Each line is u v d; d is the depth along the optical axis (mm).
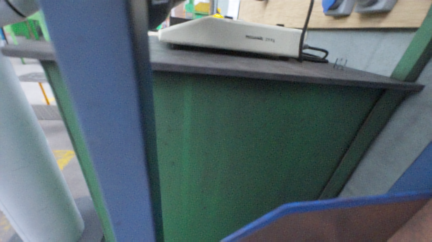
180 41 365
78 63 113
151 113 171
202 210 452
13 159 439
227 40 379
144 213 197
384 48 417
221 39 376
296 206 174
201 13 3426
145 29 139
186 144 339
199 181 396
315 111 351
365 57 459
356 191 473
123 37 110
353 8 471
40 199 518
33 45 232
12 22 506
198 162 367
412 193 211
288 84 311
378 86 324
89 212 778
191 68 252
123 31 108
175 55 308
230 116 324
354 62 488
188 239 509
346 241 243
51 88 244
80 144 293
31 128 461
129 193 178
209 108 308
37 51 213
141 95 133
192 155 355
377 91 352
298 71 316
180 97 289
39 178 500
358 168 469
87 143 142
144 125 146
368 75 380
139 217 199
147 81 150
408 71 345
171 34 356
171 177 376
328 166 448
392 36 402
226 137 346
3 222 826
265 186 445
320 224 203
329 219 200
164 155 343
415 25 343
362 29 470
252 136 356
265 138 365
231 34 375
